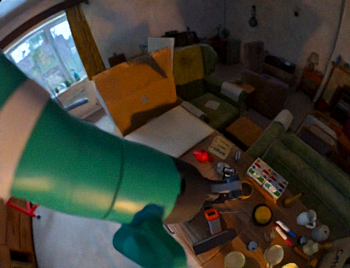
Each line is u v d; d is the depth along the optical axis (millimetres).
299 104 1992
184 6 2245
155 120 956
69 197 53
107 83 669
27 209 1056
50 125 50
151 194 84
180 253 69
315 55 1514
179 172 113
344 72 1053
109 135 86
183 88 1569
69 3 1018
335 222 304
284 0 1415
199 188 124
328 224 346
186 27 2641
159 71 835
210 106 1473
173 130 866
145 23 2122
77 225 1106
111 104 780
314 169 483
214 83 1561
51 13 940
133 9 1807
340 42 888
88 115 2562
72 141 58
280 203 481
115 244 100
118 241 99
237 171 641
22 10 599
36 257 704
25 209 1018
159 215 92
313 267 207
